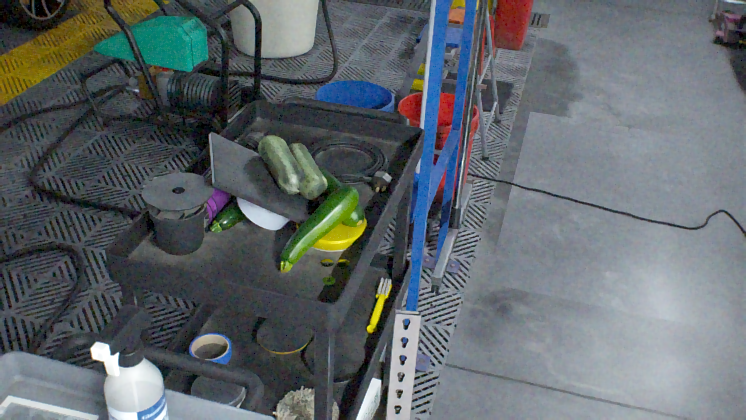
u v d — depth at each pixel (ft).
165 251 4.511
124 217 9.999
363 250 4.427
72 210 9.896
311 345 5.610
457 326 8.396
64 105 12.260
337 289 4.369
